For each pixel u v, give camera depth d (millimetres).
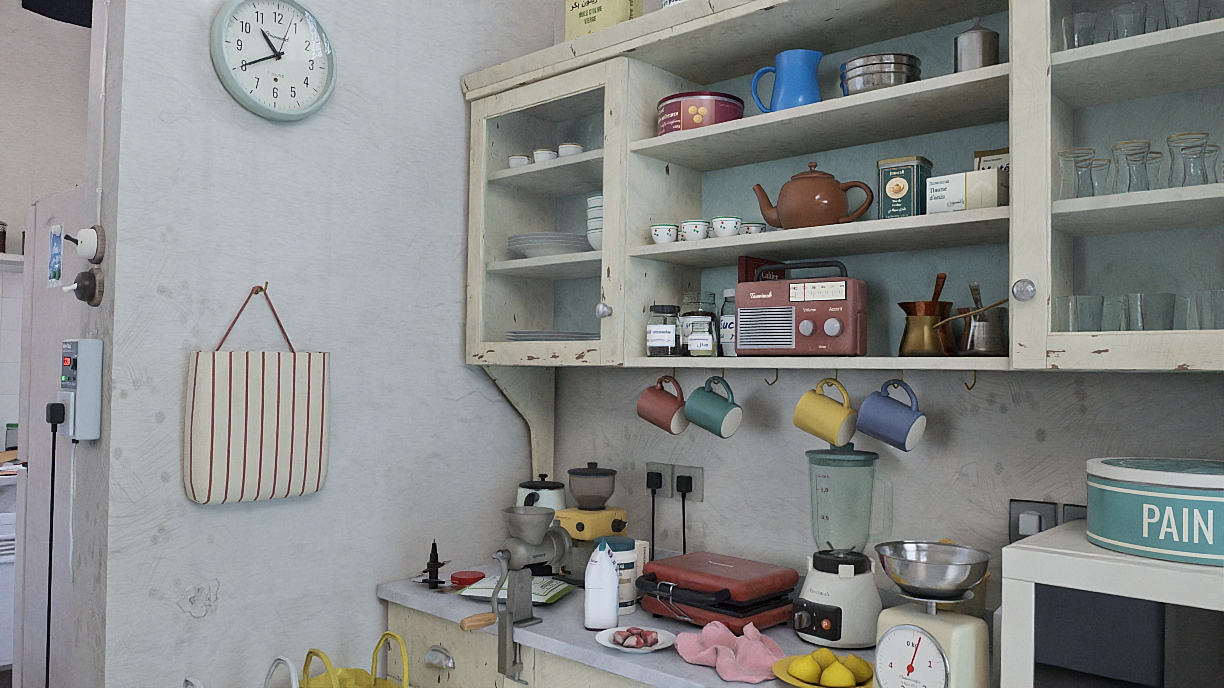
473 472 2356
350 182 2095
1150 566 1143
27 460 2352
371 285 2135
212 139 1857
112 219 1739
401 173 2198
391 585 2105
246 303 1889
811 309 1691
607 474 2143
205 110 1847
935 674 1286
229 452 1799
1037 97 1367
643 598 1871
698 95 1874
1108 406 1578
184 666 1807
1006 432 1696
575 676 1695
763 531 2054
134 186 1744
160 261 1780
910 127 1740
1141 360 1261
